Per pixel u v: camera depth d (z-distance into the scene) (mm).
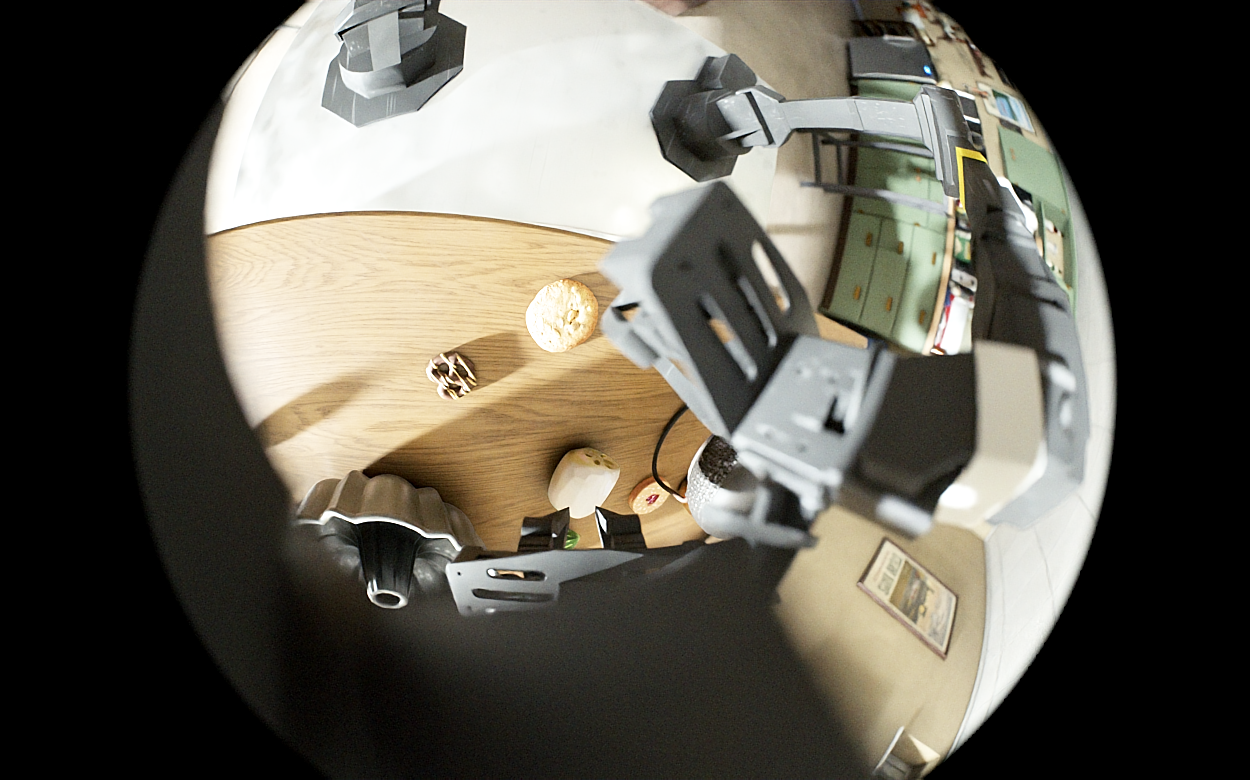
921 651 418
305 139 147
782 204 1356
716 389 85
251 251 102
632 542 170
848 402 79
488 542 359
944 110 59
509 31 206
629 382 360
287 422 174
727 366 86
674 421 421
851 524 1183
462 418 276
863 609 696
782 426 87
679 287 69
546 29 225
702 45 321
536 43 236
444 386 247
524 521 180
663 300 67
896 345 1814
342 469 223
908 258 1273
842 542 1058
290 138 128
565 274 269
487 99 261
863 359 76
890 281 1417
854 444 67
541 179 354
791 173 1294
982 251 53
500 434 305
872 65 837
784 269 92
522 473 340
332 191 215
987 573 619
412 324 218
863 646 543
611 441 387
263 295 126
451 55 191
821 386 83
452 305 230
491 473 318
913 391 51
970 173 56
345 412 209
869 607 699
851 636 595
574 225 408
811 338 93
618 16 244
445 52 184
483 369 268
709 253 71
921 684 279
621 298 162
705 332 77
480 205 333
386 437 241
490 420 293
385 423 236
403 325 214
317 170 185
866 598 743
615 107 342
